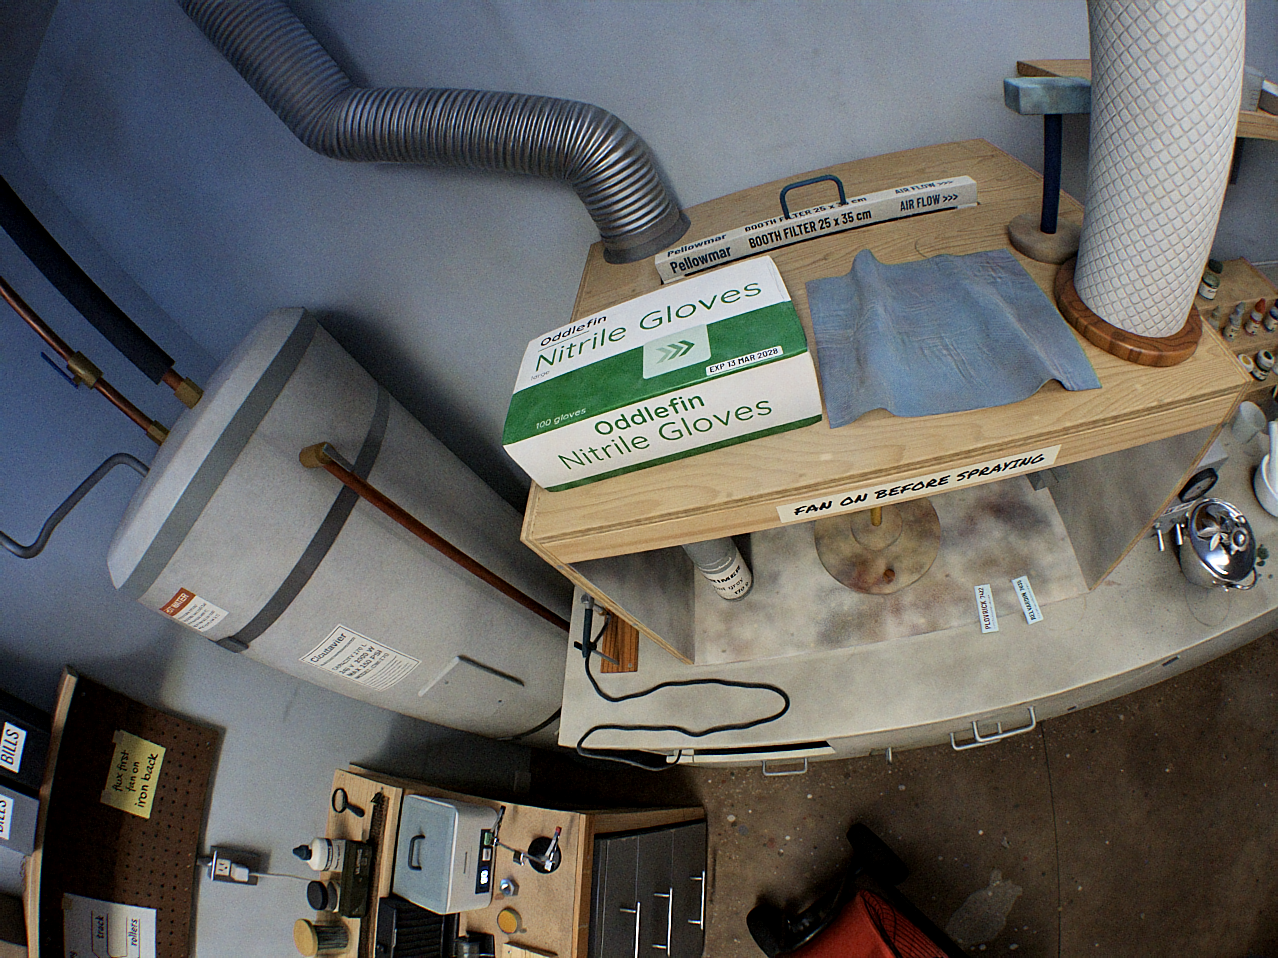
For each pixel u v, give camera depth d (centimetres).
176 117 38.5
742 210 51.7
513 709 91.2
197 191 50.1
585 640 61.8
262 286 68.2
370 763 99.2
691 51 42.5
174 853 45.7
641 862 81.9
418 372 87.6
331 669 61.6
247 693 75.8
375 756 101.4
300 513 50.3
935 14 33.0
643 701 64.8
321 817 80.8
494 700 84.5
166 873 42.1
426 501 69.1
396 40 39.0
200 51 31.6
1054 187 25.0
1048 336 25.3
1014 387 24.6
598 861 69.8
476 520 79.8
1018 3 27.9
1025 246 29.3
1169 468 26.6
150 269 59.9
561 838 67.3
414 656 68.8
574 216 62.1
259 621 50.0
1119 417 20.8
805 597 62.5
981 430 24.7
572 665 72.8
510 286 72.1
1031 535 52.0
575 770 149.1
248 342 51.5
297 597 52.1
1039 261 29.0
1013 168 37.2
